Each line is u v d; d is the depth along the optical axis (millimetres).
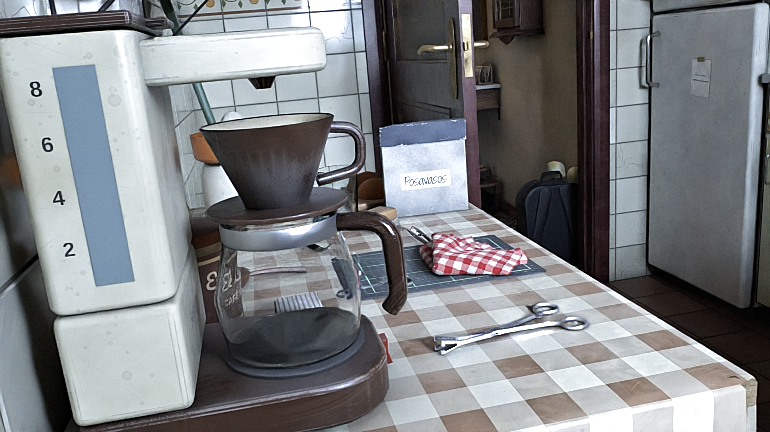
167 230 448
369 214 520
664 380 530
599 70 2538
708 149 2292
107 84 407
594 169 2636
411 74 2066
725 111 2185
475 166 1648
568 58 3024
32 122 403
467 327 662
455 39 1600
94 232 425
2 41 390
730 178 2203
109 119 412
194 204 1857
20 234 504
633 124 2626
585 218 2732
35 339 505
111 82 408
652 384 526
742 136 2124
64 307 433
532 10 3206
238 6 2218
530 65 3434
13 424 443
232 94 2280
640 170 2680
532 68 3415
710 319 2332
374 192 1210
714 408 511
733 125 2157
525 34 3208
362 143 545
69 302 433
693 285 2478
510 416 498
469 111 1612
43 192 414
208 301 665
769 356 2040
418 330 665
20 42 392
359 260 899
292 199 507
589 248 2748
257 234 489
